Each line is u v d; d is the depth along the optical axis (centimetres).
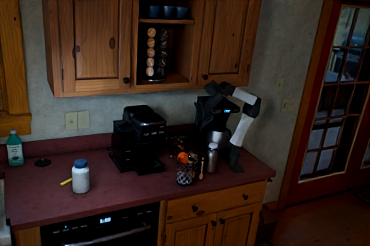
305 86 284.0
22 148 199.7
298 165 322.7
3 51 176.2
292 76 275.6
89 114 212.1
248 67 213.5
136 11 169.6
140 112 198.5
